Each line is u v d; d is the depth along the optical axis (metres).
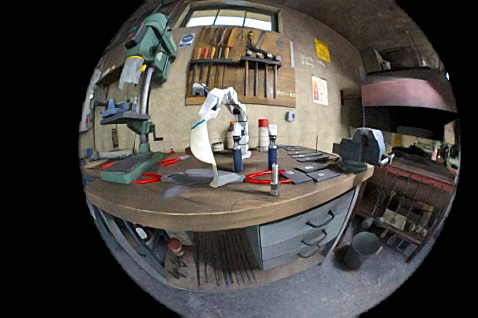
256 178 0.358
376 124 1.021
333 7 0.588
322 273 0.487
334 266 0.522
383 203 0.846
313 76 1.000
